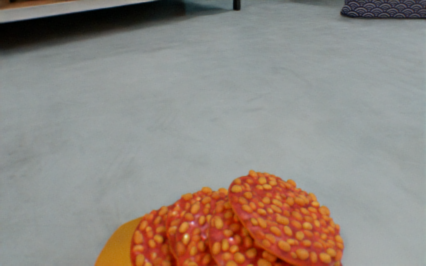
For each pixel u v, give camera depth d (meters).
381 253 0.393
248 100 0.741
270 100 0.743
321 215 0.389
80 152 0.559
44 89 0.773
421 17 1.473
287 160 0.550
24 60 0.938
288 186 0.409
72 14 1.441
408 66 0.948
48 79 0.824
